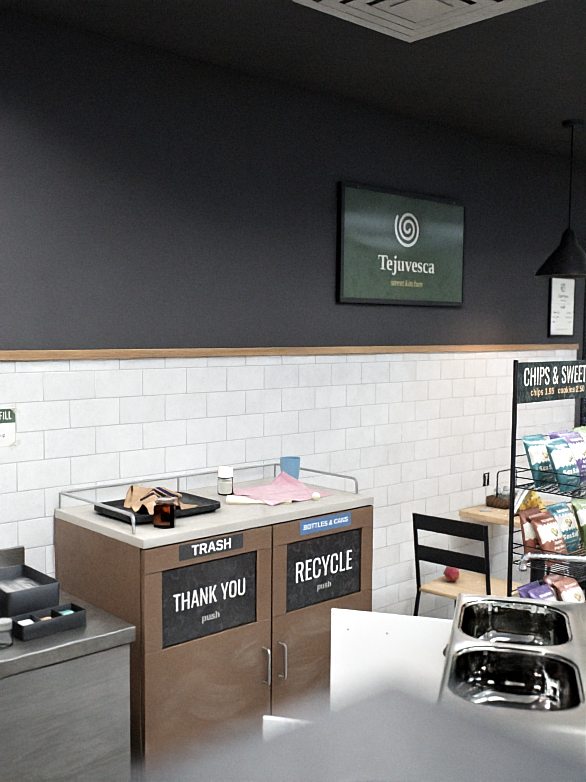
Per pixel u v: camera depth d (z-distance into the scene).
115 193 3.141
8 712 2.215
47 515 3.038
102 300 3.132
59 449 3.054
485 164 4.646
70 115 3.003
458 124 4.368
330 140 3.855
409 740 0.329
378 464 4.210
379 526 4.243
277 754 0.317
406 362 4.305
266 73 3.520
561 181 5.169
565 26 2.944
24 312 2.934
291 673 3.061
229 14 2.859
